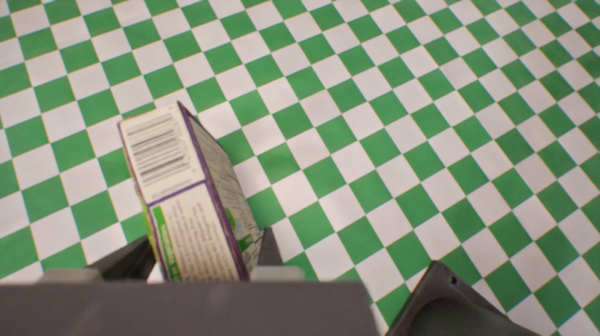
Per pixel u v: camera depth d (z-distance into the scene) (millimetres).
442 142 172
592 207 166
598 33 209
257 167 159
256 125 166
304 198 155
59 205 145
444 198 161
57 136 155
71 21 178
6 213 142
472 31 200
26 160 150
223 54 179
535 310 146
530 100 186
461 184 165
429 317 127
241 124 166
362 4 200
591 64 199
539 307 147
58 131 156
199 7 189
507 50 197
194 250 78
